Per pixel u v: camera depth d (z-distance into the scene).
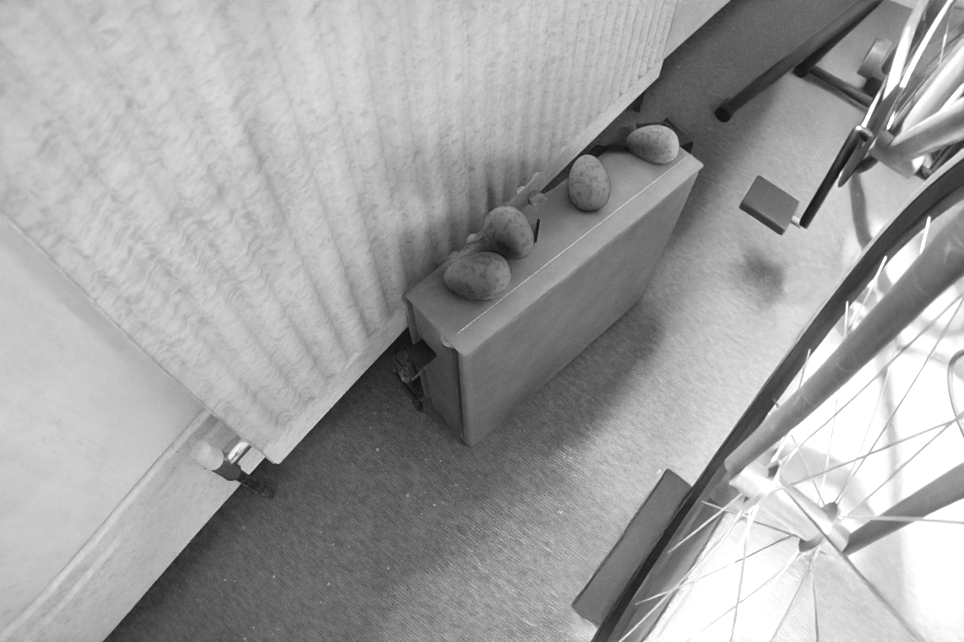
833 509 0.321
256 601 0.617
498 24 0.430
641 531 0.650
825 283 0.844
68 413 0.389
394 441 0.721
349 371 0.589
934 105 0.539
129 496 0.509
